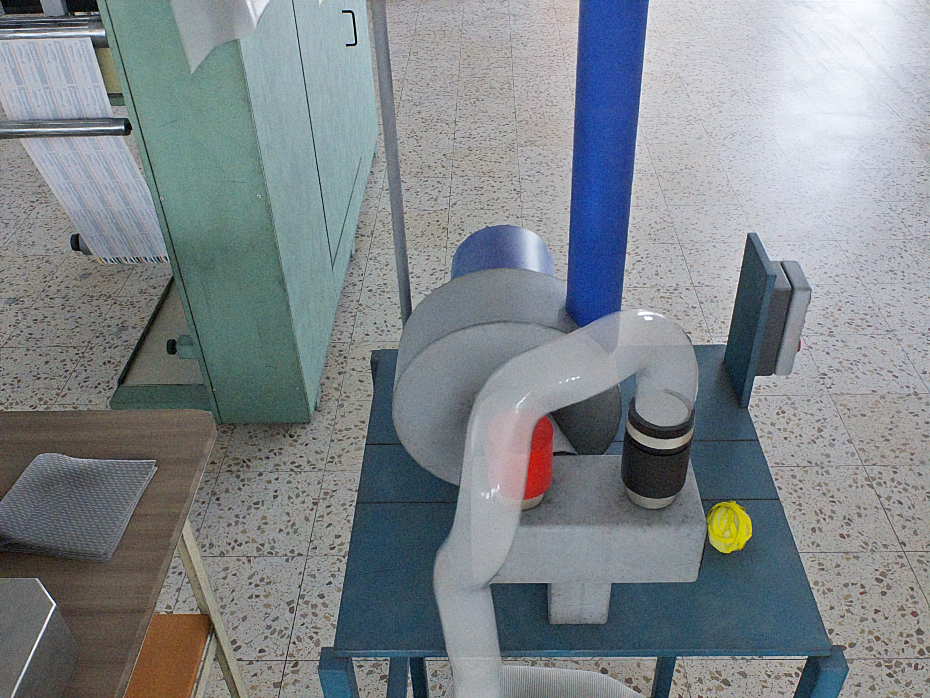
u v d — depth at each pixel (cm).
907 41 505.7
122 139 206.9
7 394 278.4
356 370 282.3
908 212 350.5
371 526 101.1
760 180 376.1
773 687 190.4
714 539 94.1
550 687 170.2
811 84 459.0
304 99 250.1
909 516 226.9
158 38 185.4
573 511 78.6
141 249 242.1
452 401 94.0
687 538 77.5
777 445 249.0
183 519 119.2
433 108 449.9
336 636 89.7
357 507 103.5
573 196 83.2
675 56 498.1
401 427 96.5
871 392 265.6
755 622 89.3
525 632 89.3
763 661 195.4
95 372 285.9
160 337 287.5
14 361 292.0
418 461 99.7
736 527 92.7
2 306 318.4
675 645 87.6
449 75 486.0
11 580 96.0
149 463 125.1
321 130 273.0
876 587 209.9
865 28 525.6
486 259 107.6
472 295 92.1
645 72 480.0
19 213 374.7
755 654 87.3
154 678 144.7
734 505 93.1
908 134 407.5
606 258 85.2
